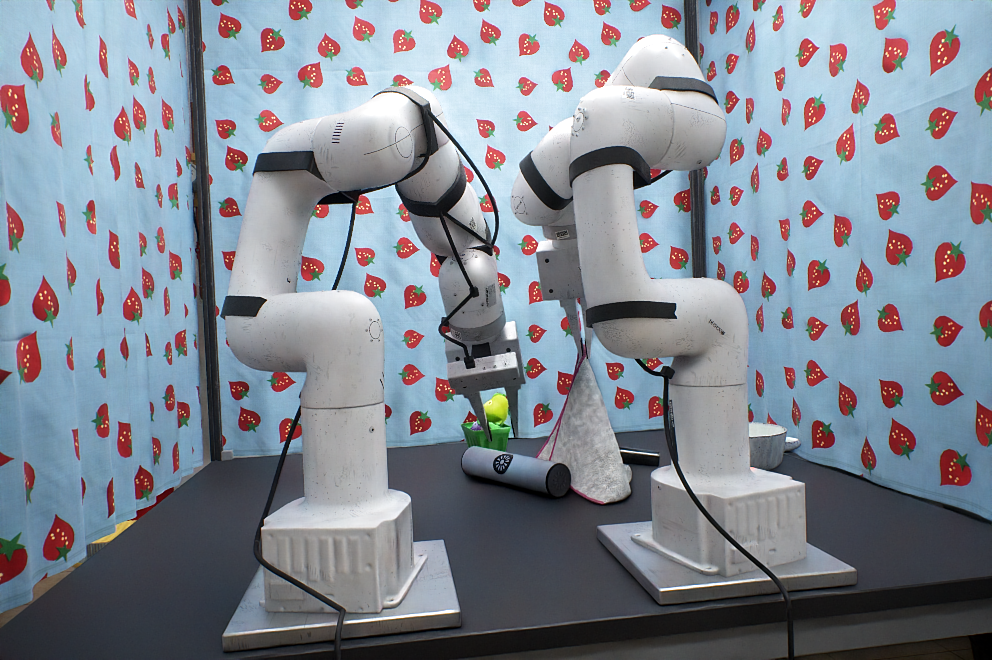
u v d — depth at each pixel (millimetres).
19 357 728
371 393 655
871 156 1007
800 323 1196
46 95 798
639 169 678
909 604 655
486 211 1491
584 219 684
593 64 1524
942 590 660
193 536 895
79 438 866
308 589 591
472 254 887
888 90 971
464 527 888
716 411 697
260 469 1293
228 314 691
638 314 647
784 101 1227
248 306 683
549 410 1529
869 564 710
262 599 629
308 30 1423
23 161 748
